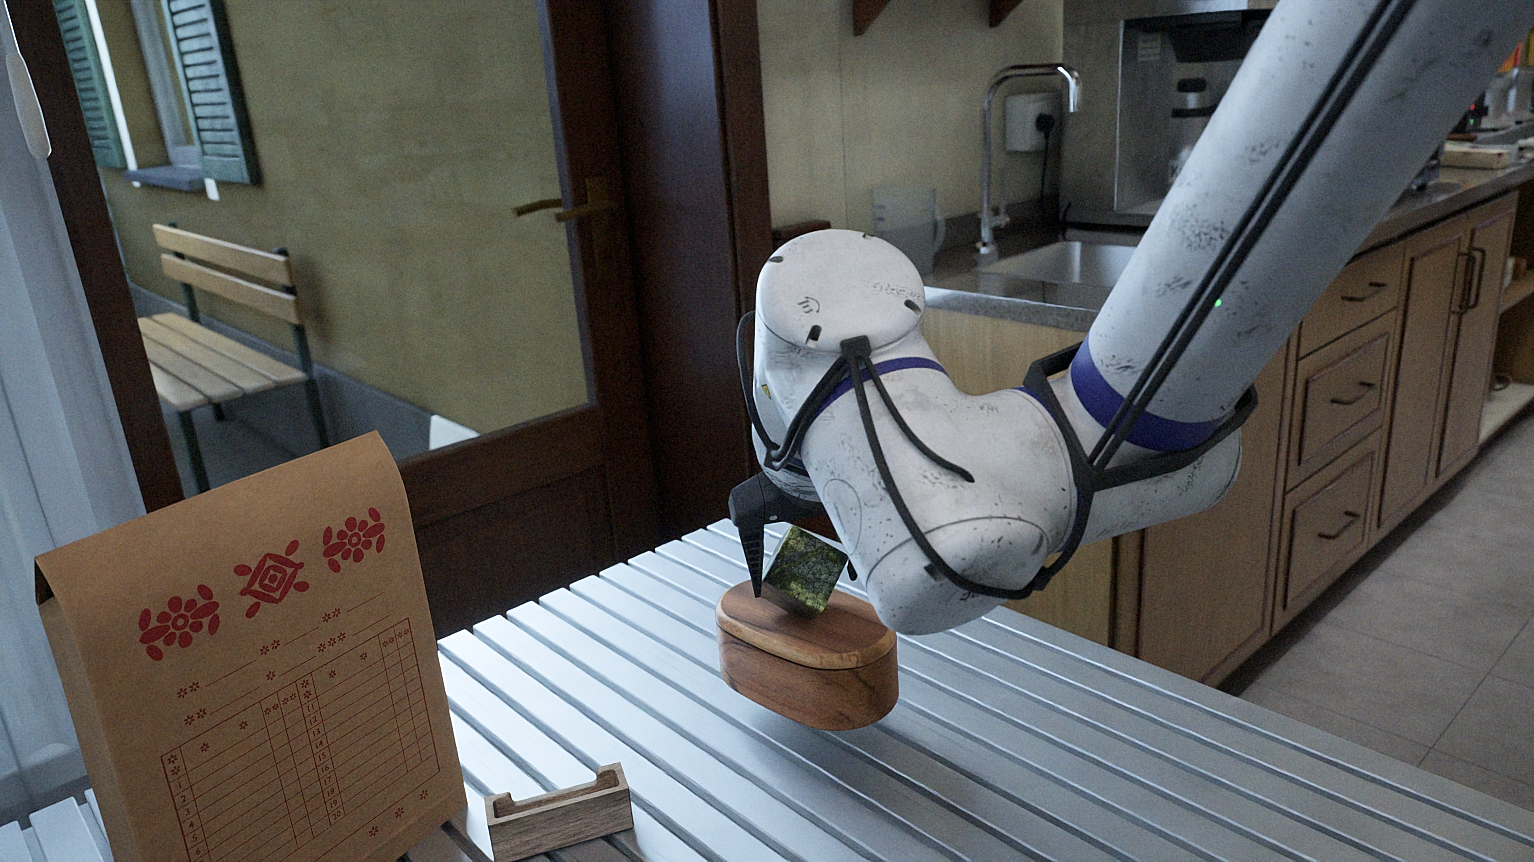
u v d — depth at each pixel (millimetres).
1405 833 796
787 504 782
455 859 837
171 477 1540
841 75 1911
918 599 546
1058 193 2329
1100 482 573
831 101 1906
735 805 875
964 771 904
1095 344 574
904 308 610
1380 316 2235
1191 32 1994
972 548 531
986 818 841
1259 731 925
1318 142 386
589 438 2023
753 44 1735
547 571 2023
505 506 1941
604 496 2088
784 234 1839
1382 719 2054
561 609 1212
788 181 1874
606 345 2007
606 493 2088
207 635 686
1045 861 800
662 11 1760
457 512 1864
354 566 774
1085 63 2144
